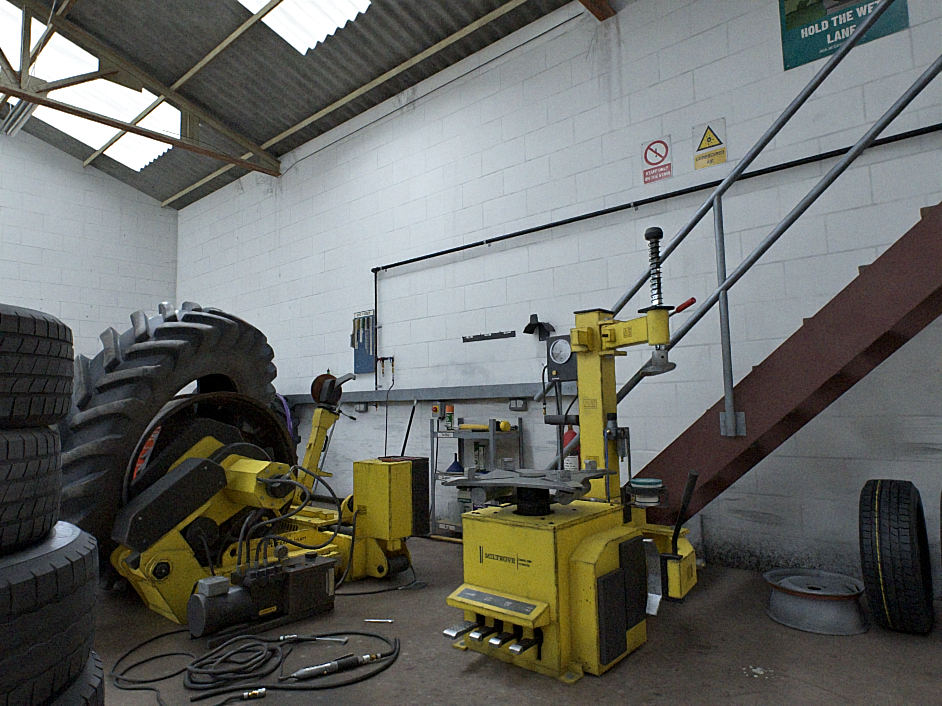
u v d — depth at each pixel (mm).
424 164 5462
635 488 2576
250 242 7499
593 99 4316
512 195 4763
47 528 891
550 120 4557
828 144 3305
